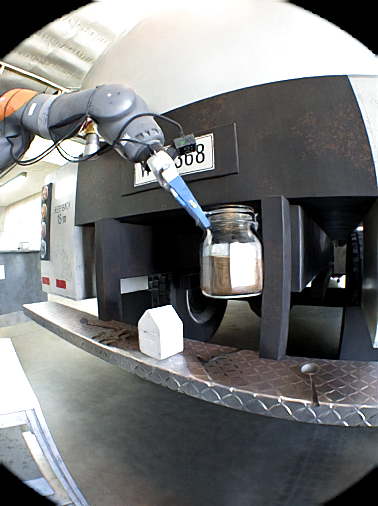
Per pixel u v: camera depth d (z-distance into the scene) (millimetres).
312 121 584
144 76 1001
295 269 701
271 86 637
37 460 530
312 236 952
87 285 1342
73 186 1265
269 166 676
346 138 534
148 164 452
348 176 548
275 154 662
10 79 2954
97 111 411
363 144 507
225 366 628
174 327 704
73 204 1263
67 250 1309
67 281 1324
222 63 781
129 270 1178
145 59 999
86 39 2648
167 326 687
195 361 667
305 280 775
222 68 788
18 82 3205
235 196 744
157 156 425
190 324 2098
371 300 674
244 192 727
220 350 743
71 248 1281
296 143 622
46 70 3196
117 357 725
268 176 681
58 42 2476
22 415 353
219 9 727
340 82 505
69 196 1290
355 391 400
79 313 1172
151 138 458
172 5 884
